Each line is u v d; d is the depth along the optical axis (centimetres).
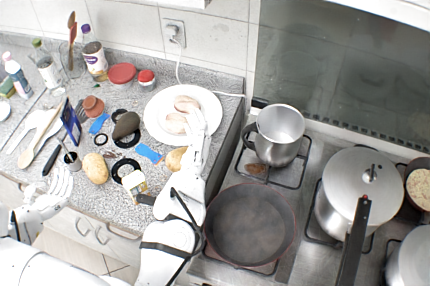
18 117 126.6
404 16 36.6
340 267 75.2
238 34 109.6
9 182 135.5
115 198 105.9
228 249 93.2
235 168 111.3
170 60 129.6
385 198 80.7
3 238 70.0
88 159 105.6
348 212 80.4
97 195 106.6
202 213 77.8
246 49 113.3
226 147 128.1
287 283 90.9
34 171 112.2
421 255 77.0
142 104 127.1
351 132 113.5
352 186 82.8
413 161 101.5
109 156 114.7
